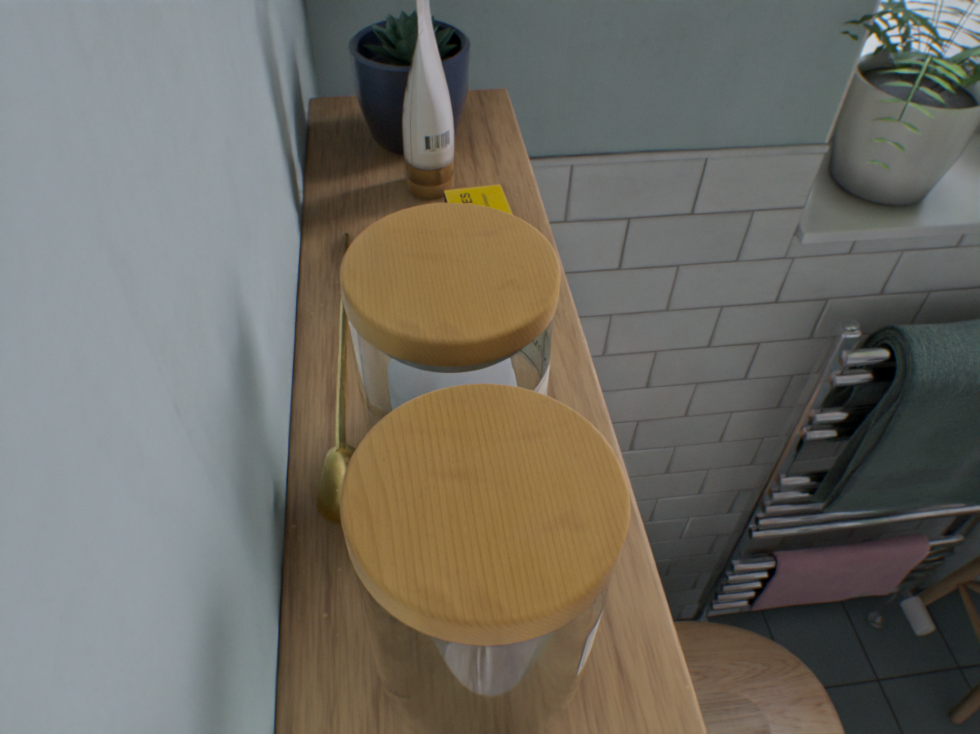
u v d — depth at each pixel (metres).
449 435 0.237
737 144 0.823
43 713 0.118
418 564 0.207
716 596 1.495
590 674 0.300
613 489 0.224
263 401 0.323
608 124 0.786
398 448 0.234
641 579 0.329
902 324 1.074
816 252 0.949
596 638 0.310
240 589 0.254
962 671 1.673
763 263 0.952
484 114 0.600
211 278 0.251
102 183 0.162
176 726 0.179
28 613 0.117
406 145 0.496
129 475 0.164
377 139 0.554
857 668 1.677
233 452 0.261
